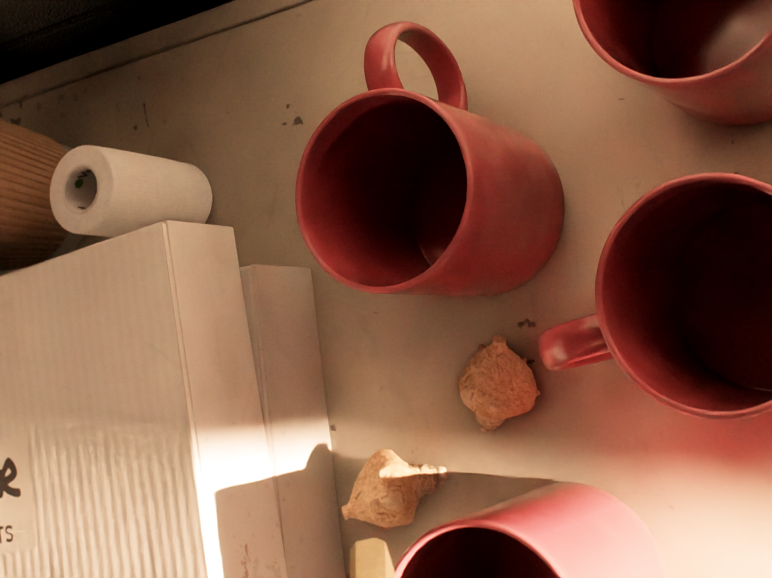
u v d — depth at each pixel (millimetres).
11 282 506
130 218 532
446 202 510
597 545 401
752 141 449
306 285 539
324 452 520
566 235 483
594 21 401
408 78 533
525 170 451
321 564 499
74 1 655
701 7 463
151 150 608
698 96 386
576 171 485
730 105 405
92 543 462
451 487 494
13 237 570
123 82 625
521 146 463
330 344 535
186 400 449
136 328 466
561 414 473
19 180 566
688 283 451
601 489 459
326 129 439
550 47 499
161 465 450
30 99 661
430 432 503
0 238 562
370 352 524
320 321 540
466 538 440
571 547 386
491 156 423
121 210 524
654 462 451
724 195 404
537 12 504
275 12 581
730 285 442
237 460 464
